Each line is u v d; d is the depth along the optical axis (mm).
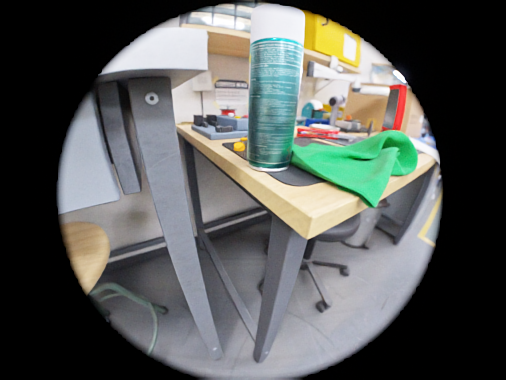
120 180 171
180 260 249
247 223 1261
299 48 157
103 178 145
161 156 175
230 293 640
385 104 710
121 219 789
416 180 955
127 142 160
